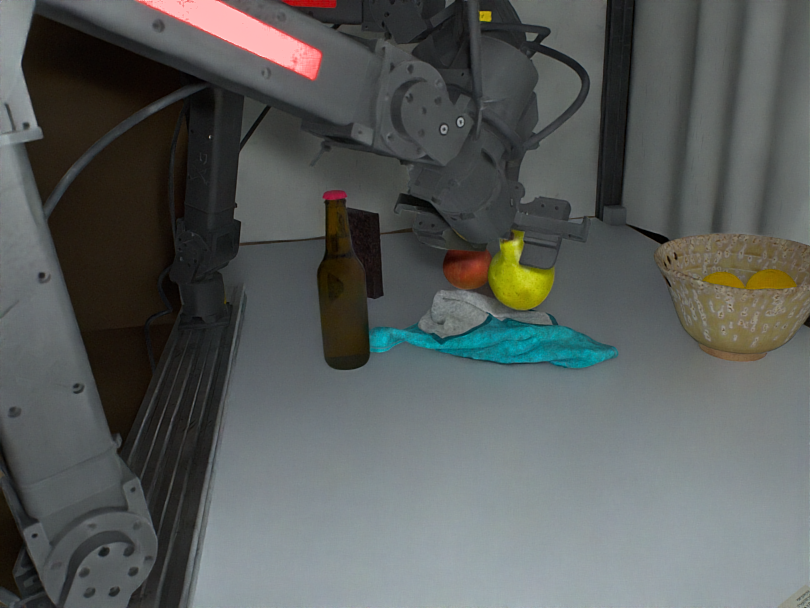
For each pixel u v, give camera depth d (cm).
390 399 81.3
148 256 292.2
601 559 55.3
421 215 60.8
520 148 46.8
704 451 68.7
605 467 66.9
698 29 116.2
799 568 53.4
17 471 33.7
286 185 143.9
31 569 41.2
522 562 55.4
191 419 72.8
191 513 58.1
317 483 66.4
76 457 35.2
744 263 94.3
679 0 125.0
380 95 41.0
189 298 95.0
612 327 98.1
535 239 56.8
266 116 139.0
